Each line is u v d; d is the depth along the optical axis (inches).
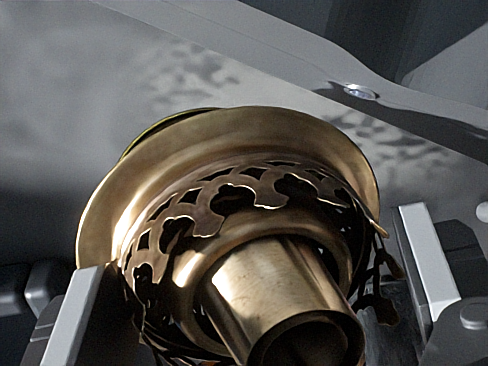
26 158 11.45
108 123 11.09
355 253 7.55
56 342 5.94
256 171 6.75
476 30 6.45
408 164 11.47
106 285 6.68
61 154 11.41
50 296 11.97
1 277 12.36
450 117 6.85
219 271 6.42
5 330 13.61
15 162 11.49
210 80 10.68
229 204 6.53
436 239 5.92
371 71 6.31
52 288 12.00
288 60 6.81
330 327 6.40
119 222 6.86
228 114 6.70
